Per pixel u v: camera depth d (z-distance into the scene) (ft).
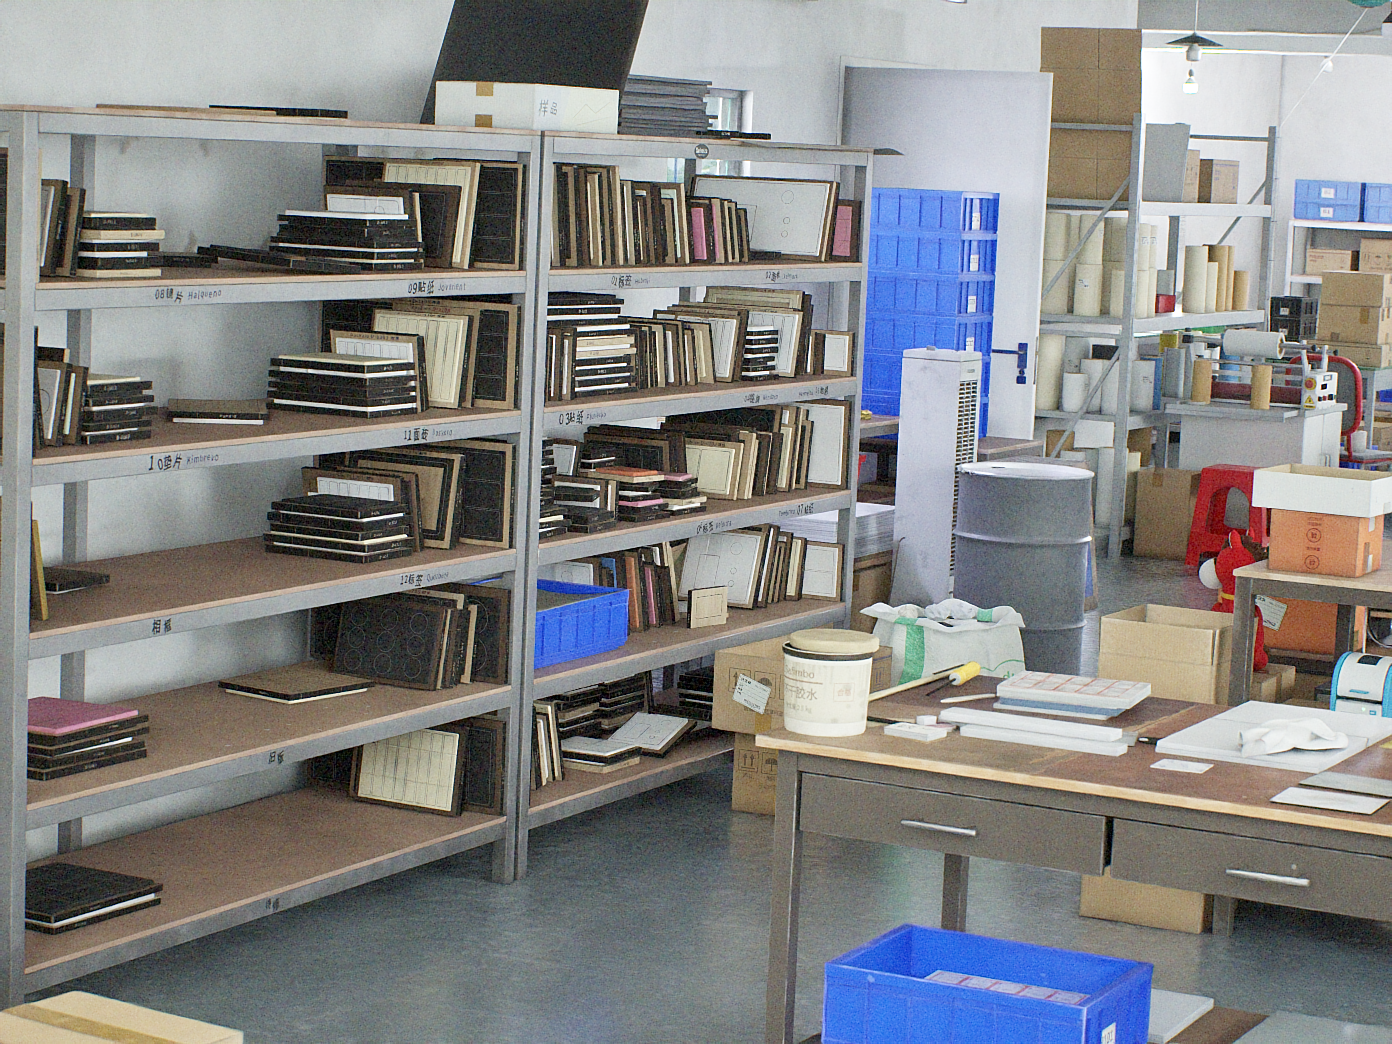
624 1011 20.796
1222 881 16.688
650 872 24.864
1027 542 34.122
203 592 20.895
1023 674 19.557
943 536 36.391
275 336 25.263
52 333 22.783
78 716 20.238
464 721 24.220
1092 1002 17.504
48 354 19.730
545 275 23.898
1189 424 47.184
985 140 42.487
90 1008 13.358
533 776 25.150
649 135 25.561
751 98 41.040
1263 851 16.562
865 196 28.901
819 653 17.802
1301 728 17.605
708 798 27.830
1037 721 18.117
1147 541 46.709
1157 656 23.563
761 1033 20.413
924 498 36.466
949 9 46.429
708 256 26.861
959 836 17.416
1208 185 49.386
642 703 28.223
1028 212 42.276
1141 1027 18.462
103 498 23.495
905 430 36.509
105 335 23.330
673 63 39.025
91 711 20.433
